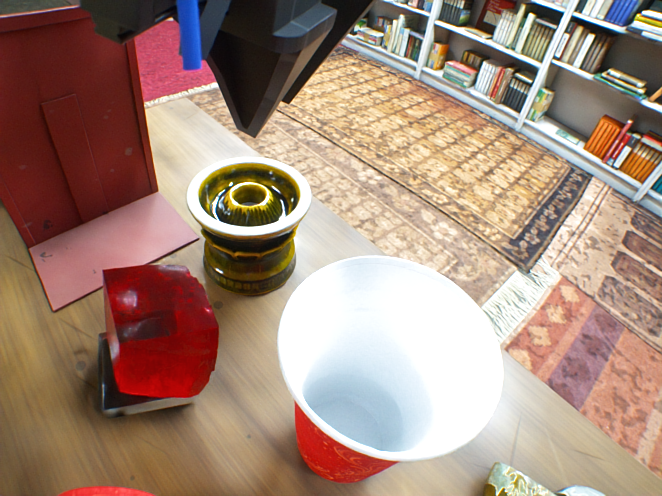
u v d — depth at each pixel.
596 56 1.774
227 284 0.267
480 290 1.305
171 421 0.203
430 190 1.683
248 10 0.092
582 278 1.404
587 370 1.109
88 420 0.195
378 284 0.164
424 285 0.159
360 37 2.807
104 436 0.191
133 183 0.312
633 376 1.104
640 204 1.870
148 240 0.293
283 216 0.256
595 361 1.135
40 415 0.192
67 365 0.216
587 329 1.226
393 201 1.595
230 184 0.271
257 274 0.262
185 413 0.208
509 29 2.030
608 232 1.645
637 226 1.715
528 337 1.183
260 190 0.258
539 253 1.472
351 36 2.876
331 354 0.189
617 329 1.234
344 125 2.002
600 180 1.986
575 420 0.225
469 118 2.277
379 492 0.189
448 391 0.152
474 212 1.612
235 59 0.143
